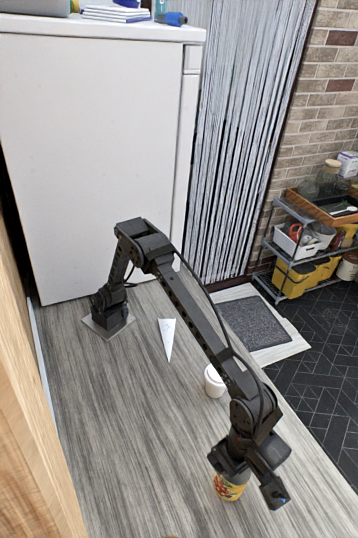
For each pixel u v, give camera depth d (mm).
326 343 2419
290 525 791
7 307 146
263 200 2430
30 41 774
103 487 821
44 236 1082
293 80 1925
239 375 637
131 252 769
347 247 2888
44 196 1003
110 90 906
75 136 939
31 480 140
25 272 1327
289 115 2066
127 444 903
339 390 2124
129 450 892
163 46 898
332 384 2155
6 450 119
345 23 1853
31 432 127
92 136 959
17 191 961
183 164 1143
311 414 1983
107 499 803
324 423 1946
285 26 1726
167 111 1009
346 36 1903
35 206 1010
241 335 2405
